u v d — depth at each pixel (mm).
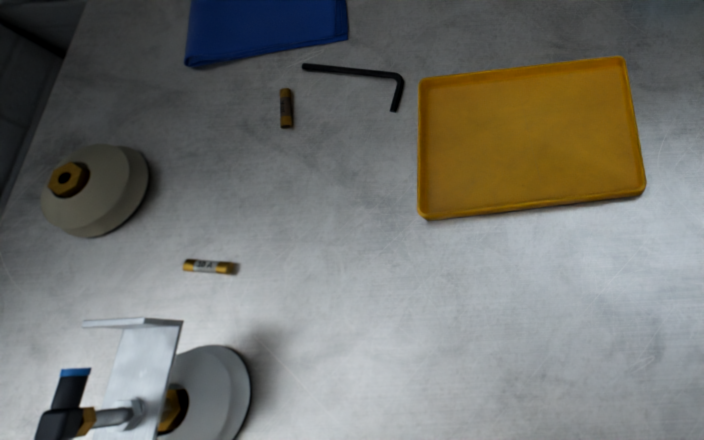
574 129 568
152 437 391
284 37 616
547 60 606
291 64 610
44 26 970
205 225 536
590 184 543
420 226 531
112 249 527
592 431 456
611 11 631
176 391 434
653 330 488
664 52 607
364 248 523
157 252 525
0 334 497
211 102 592
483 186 544
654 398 466
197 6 630
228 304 504
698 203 535
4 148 931
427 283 509
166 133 578
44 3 910
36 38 1003
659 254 516
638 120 574
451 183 546
